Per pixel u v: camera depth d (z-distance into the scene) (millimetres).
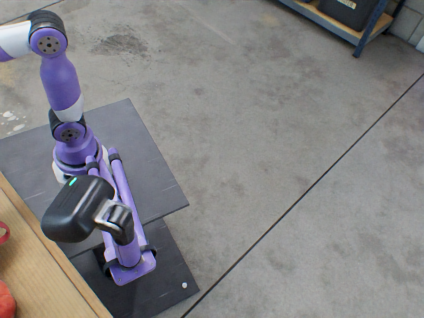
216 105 2205
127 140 1063
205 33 2607
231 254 1669
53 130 785
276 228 1759
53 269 711
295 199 1862
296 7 2700
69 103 736
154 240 1664
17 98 2123
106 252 536
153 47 2477
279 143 2069
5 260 714
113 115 1114
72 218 402
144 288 1538
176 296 1529
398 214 1854
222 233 1725
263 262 1657
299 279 1623
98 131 1074
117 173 653
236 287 1583
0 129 1985
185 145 2012
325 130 2151
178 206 950
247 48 2543
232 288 1579
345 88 2376
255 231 1744
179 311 1510
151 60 2399
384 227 1805
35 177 969
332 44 2640
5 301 609
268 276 1621
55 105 736
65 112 749
